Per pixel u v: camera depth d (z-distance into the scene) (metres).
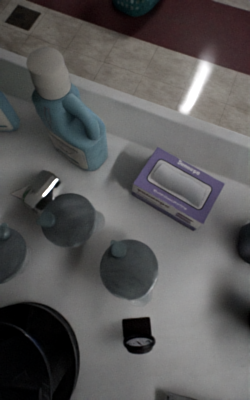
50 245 0.539
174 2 1.955
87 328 0.489
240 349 0.482
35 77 0.379
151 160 0.529
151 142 0.604
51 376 0.347
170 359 0.475
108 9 1.923
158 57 1.780
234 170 0.576
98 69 1.739
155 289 0.514
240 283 0.520
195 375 0.467
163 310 0.501
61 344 0.470
